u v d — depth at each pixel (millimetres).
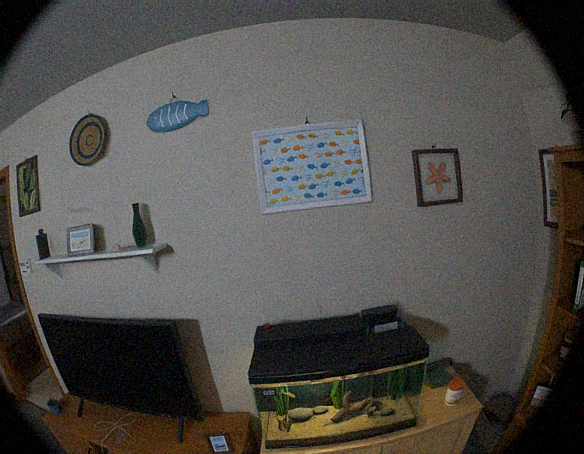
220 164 1211
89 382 1199
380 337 971
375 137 1165
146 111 1197
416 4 898
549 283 1033
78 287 1326
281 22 1117
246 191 1220
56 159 1248
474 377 1280
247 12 1005
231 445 1020
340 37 1114
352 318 1114
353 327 1036
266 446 910
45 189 1272
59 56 856
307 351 968
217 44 1145
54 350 1194
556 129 845
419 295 1235
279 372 861
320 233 1225
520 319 1223
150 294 1299
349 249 1227
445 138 1144
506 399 1189
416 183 1161
